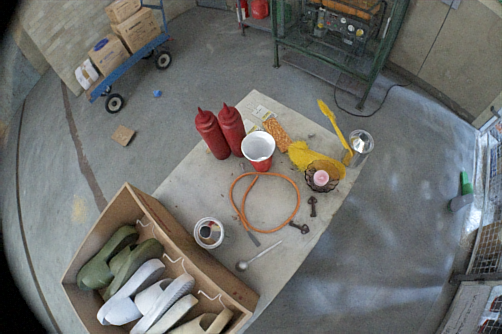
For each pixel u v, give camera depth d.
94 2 1.438
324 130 0.610
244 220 0.484
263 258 0.441
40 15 0.833
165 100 1.737
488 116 1.272
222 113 0.430
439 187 1.227
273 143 0.477
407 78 1.778
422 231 1.087
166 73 1.943
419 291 0.882
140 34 1.480
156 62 1.817
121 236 0.384
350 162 0.516
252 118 0.641
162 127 1.581
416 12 1.211
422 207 1.170
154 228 0.467
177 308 0.309
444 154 1.359
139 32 1.458
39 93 2.353
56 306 0.656
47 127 1.750
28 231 0.979
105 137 1.568
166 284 0.373
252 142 0.506
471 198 1.043
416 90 1.717
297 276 1.028
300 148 0.541
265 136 0.493
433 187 1.233
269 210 0.500
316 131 0.609
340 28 1.323
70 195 1.261
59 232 1.064
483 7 0.709
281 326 0.871
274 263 0.435
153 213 0.371
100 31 1.781
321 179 0.486
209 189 0.531
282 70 1.849
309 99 1.659
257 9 1.883
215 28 2.355
